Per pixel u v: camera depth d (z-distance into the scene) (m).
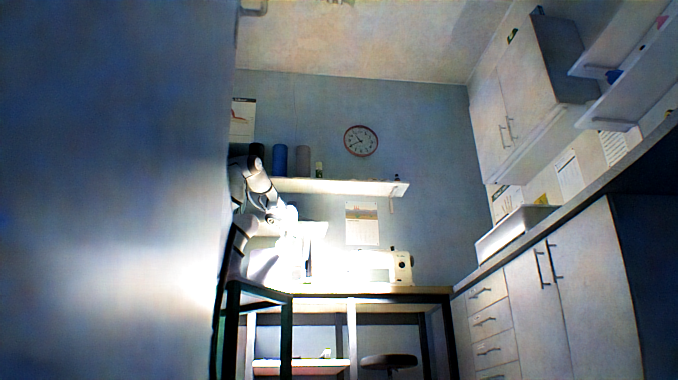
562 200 2.741
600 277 1.551
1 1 0.128
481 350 2.418
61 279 0.192
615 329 1.446
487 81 3.112
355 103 3.931
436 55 3.855
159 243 0.378
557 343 1.770
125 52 0.269
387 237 3.415
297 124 3.749
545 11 2.965
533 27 2.564
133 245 0.304
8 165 0.145
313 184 3.349
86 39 0.208
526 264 2.034
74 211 0.206
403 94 4.052
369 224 3.438
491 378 2.203
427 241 3.447
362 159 3.689
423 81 4.136
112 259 0.262
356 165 3.656
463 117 4.033
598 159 2.432
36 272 0.167
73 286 0.205
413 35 3.647
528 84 2.601
